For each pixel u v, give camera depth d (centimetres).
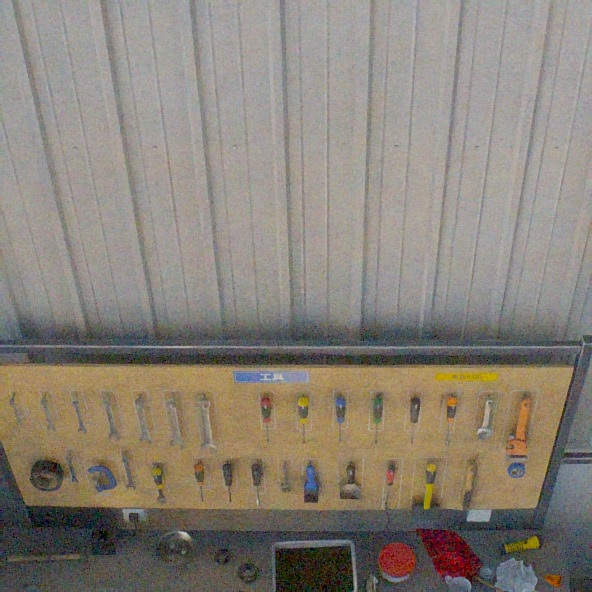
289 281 367.2
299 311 380.1
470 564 441.0
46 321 385.5
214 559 445.3
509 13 291.9
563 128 320.3
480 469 413.8
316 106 316.1
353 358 395.8
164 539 448.5
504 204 342.8
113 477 414.1
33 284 371.7
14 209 346.5
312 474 409.5
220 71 307.4
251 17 294.2
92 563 444.3
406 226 350.3
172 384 377.9
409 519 475.2
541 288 370.2
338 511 470.8
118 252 360.2
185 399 384.0
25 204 344.9
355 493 418.6
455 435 397.9
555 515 472.7
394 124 320.5
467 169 332.6
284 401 384.1
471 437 398.7
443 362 399.4
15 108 317.1
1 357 400.4
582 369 375.1
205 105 316.2
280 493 427.0
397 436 398.6
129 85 310.9
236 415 390.4
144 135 324.4
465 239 354.1
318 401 383.9
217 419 392.1
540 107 314.9
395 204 343.5
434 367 370.1
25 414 392.0
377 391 379.4
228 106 316.4
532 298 374.0
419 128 321.4
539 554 444.3
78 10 292.7
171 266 364.7
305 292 373.0
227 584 438.2
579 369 375.1
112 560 445.2
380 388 378.2
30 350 371.6
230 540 450.7
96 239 355.9
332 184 337.8
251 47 301.4
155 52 302.7
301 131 322.6
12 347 370.6
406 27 295.9
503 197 340.6
